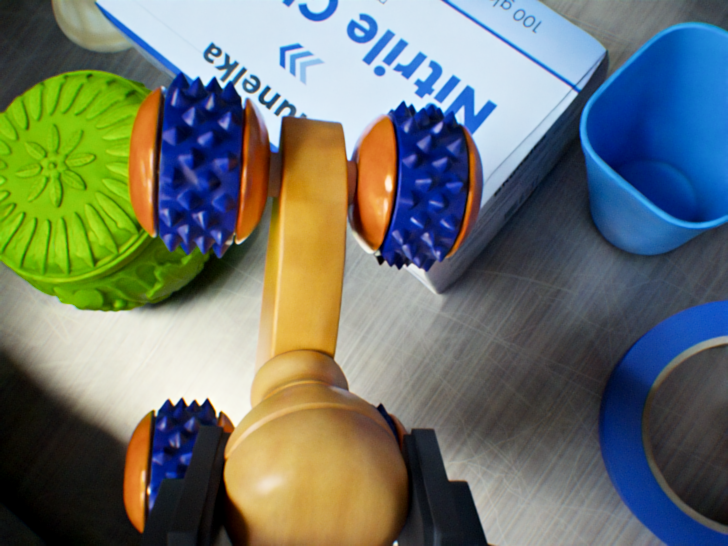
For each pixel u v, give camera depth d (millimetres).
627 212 268
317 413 145
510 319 340
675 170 334
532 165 304
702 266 327
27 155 321
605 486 319
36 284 342
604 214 299
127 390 373
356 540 143
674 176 334
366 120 302
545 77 289
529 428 330
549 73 289
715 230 329
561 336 334
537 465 327
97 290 330
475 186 182
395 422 235
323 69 310
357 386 350
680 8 350
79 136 316
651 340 302
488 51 296
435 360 344
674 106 293
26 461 378
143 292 342
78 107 319
